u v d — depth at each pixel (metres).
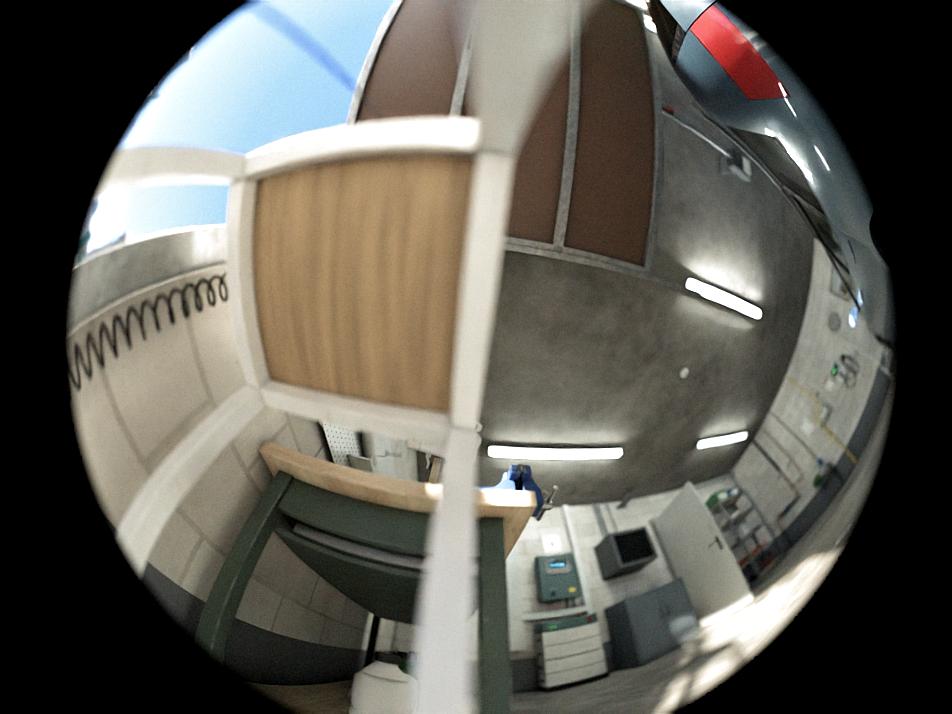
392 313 0.293
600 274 1.868
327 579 0.434
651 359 2.150
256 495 0.362
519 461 2.616
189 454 0.142
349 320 0.296
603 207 1.331
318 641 0.319
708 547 1.435
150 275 0.111
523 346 2.104
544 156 1.215
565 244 1.425
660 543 2.209
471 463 0.260
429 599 0.118
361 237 0.258
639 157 1.180
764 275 1.734
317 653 0.264
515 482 0.591
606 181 1.264
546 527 2.689
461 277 0.278
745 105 0.192
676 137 1.326
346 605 0.636
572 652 0.961
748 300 1.872
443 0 0.583
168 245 0.132
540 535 2.574
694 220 1.626
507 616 0.242
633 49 0.748
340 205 0.242
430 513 0.437
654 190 1.246
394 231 0.257
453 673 0.061
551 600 1.630
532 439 2.490
